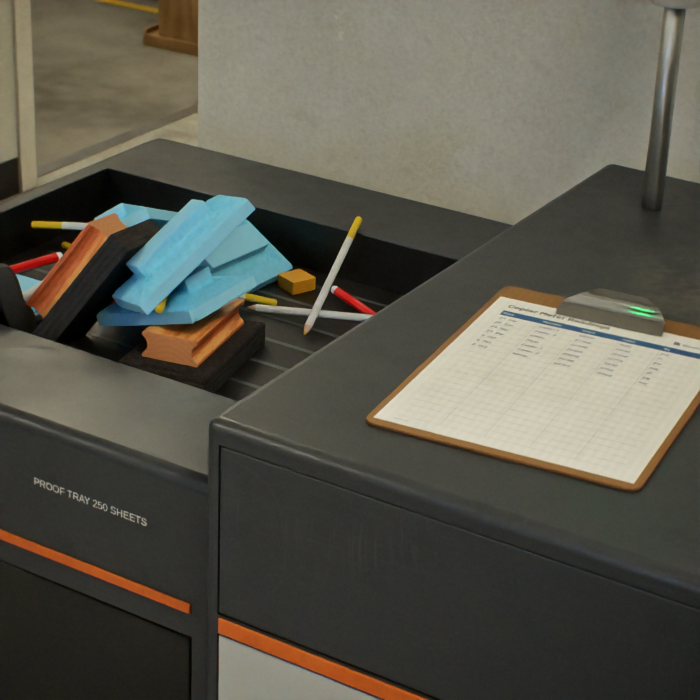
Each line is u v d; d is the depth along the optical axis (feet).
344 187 7.067
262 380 5.938
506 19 6.996
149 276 5.753
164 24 19.925
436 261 6.489
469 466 4.507
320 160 7.704
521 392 4.868
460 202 7.402
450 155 7.348
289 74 7.633
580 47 6.871
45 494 5.273
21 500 5.339
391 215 6.809
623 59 6.793
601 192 6.360
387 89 7.399
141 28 20.760
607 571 4.180
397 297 6.601
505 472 4.486
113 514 5.149
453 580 4.436
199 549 5.012
